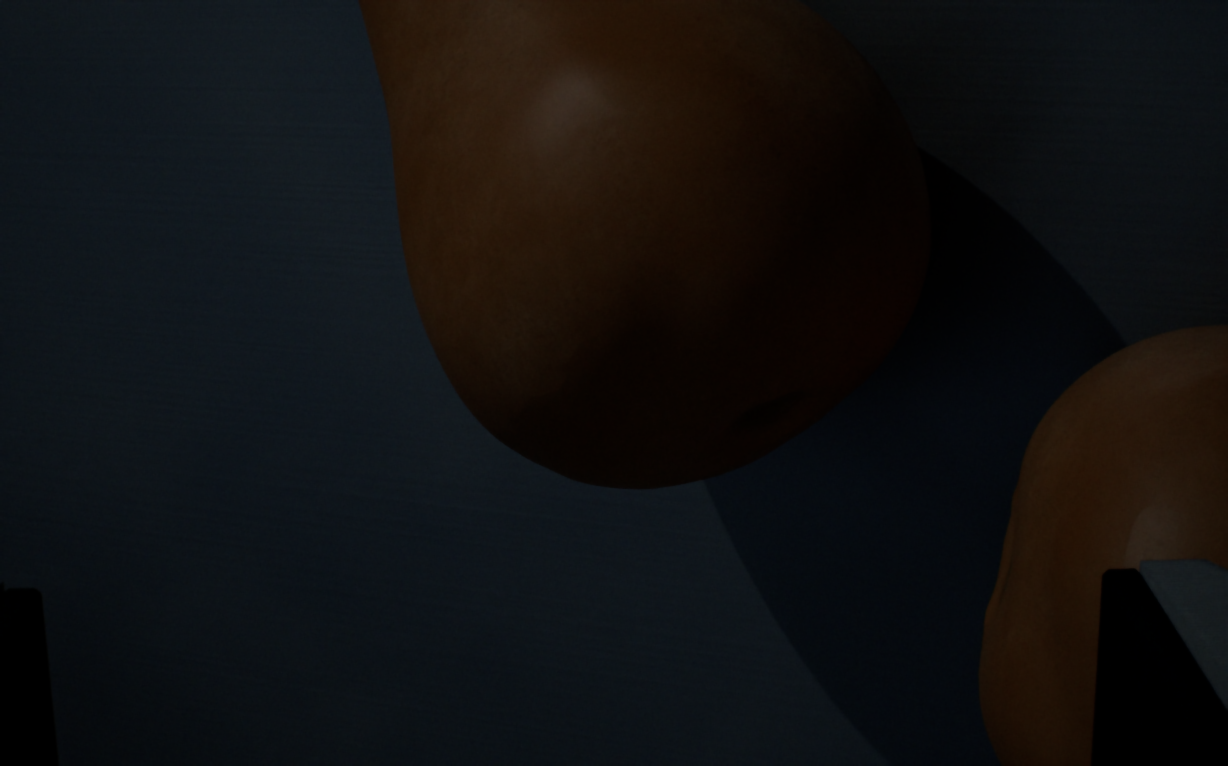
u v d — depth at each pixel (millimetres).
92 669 408
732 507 343
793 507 339
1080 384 275
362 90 356
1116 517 254
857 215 274
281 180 367
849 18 318
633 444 285
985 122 313
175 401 386
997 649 271
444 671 373
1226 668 102
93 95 380
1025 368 318
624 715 360
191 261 378
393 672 378
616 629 357
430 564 370
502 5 284
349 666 382
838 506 335
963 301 320
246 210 371
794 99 272
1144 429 258
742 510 343
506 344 276
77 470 399
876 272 278
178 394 385
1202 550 247
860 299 277
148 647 401
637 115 269
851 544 336
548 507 357
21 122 388
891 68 317
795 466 337
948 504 328
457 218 278
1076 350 314
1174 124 301
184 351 383
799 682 345
